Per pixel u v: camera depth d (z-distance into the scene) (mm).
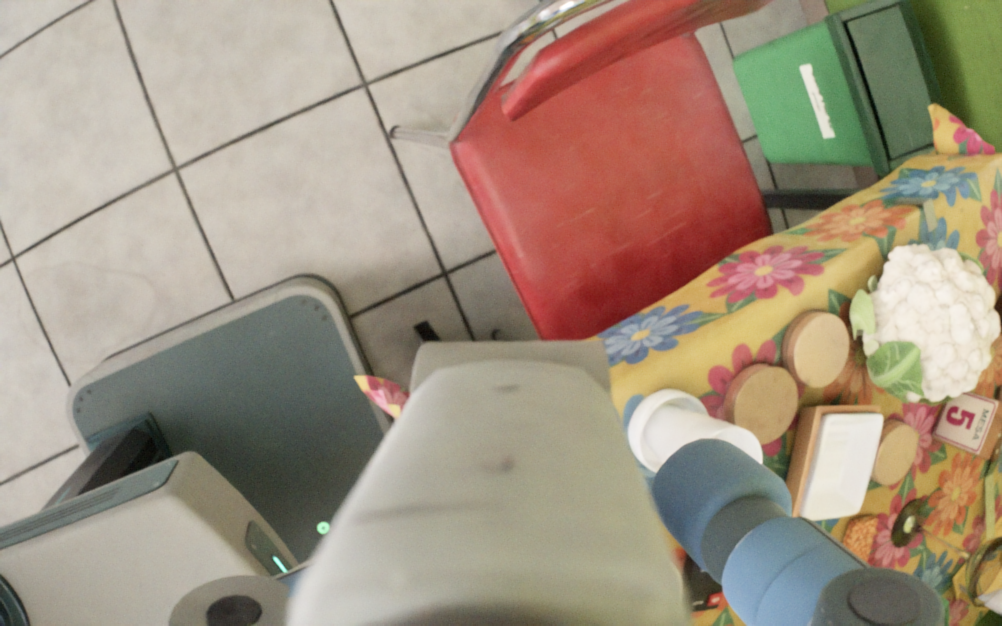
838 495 618
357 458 1025
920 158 780
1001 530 756
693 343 578
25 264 1067
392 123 1210
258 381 970
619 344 635
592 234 850
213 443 965
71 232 1086
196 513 362
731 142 887
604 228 853
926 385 549
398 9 1181
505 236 828
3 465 1096
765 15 1369
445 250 1269
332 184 1199
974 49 977
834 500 610
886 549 695
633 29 493
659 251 877
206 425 959
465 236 1274
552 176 826
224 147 1140
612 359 607
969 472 723
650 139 852
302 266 1207
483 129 799
